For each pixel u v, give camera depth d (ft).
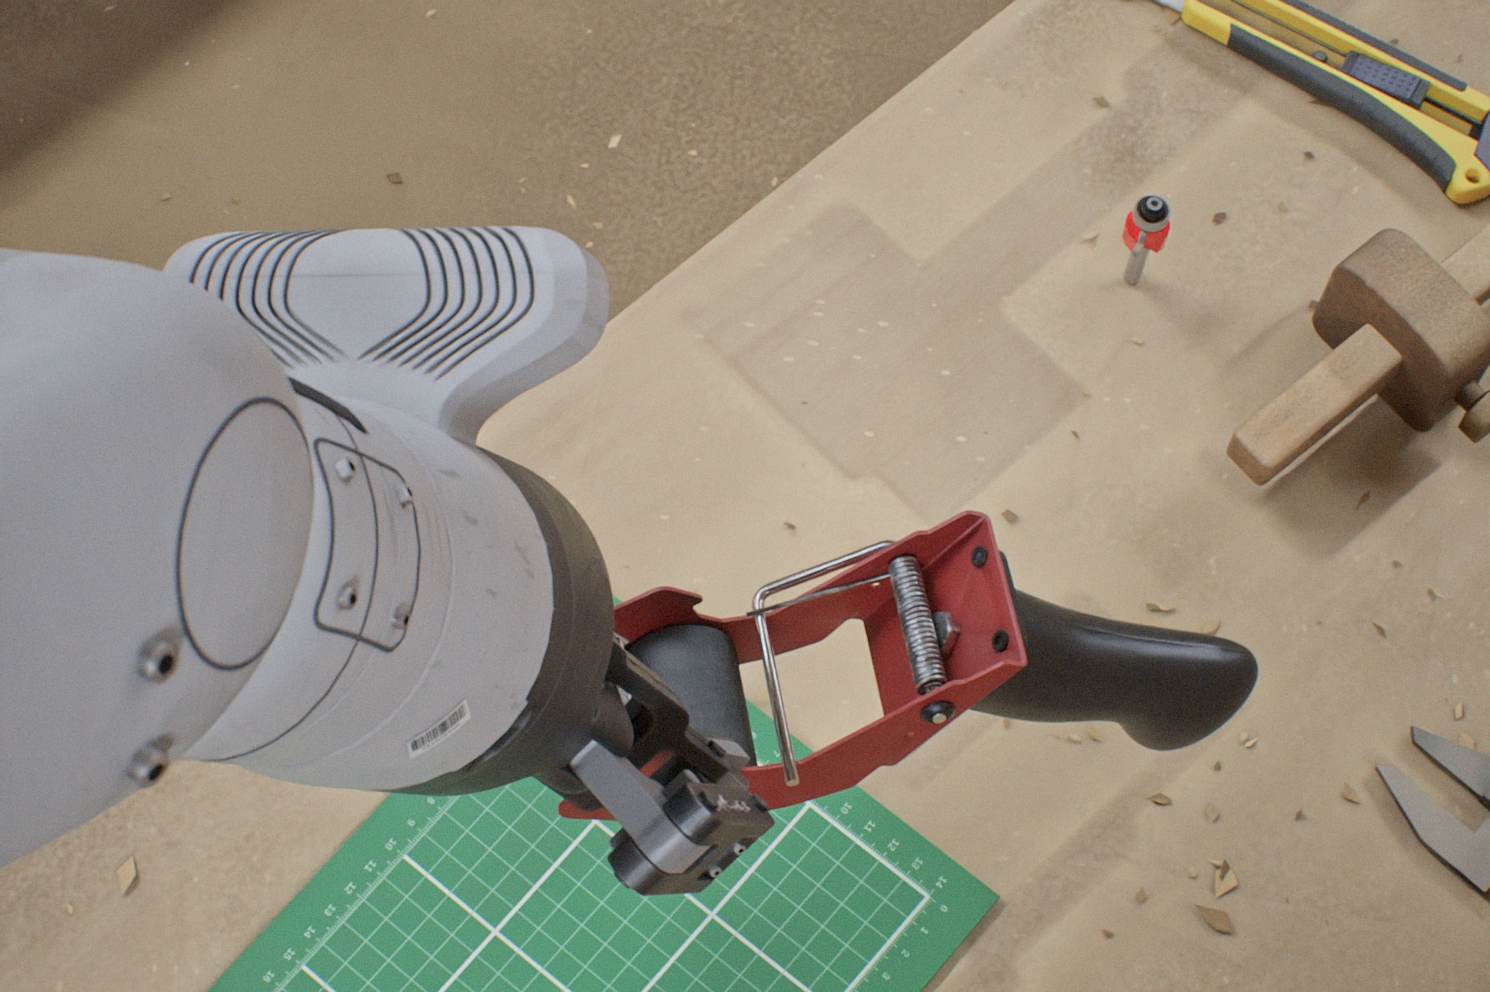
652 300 3.172
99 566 1.084
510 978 2.842
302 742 1.506
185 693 1.155
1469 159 3.222
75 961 2.852
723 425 3.110
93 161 6.469
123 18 6.632
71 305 1.120
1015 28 3.328
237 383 1.156
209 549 1.138
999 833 2.924
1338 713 2.982
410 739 1.610
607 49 6.606
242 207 6.422
